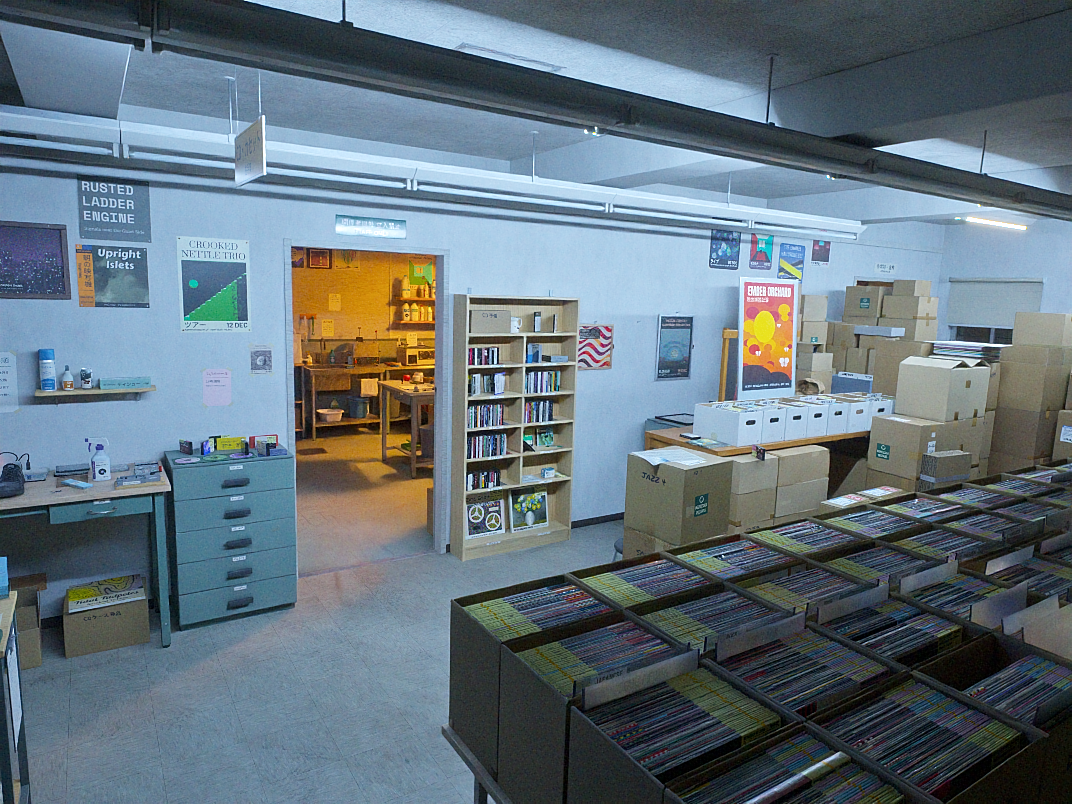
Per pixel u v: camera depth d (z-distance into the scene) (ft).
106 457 11.177
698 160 10.773
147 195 11.884
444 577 14.682
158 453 12.559
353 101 10.898
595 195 13.267
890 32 7.414
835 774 3.711
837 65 8.506
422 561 15.502
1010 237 23.579
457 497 15.588
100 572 12.336
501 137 13.122
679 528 10.073
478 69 5.930
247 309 13.009
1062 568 6.774
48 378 11.263
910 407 15.289
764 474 13.137
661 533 10.347
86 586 11.806
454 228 15.016
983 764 3.902
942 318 25.603
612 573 6.298
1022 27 7.012
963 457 14.083
